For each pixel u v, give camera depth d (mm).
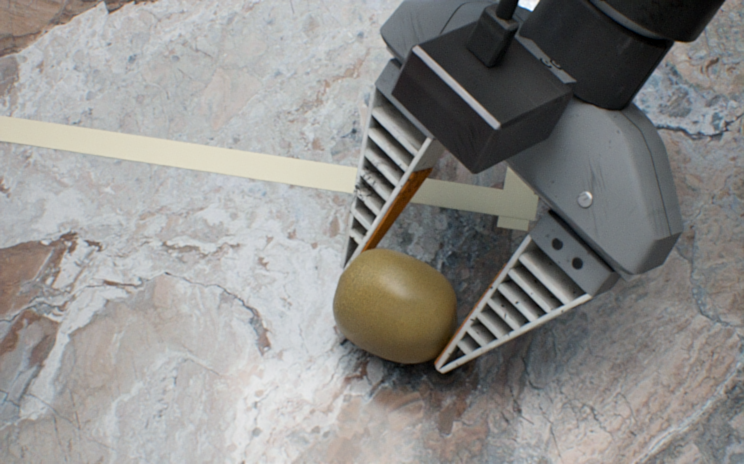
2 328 681
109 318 682
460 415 657
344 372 668
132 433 656
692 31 569
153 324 680
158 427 657
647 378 663
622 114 593
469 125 534
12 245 701
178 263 695
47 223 706
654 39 577
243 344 675
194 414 659
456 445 650
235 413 659
